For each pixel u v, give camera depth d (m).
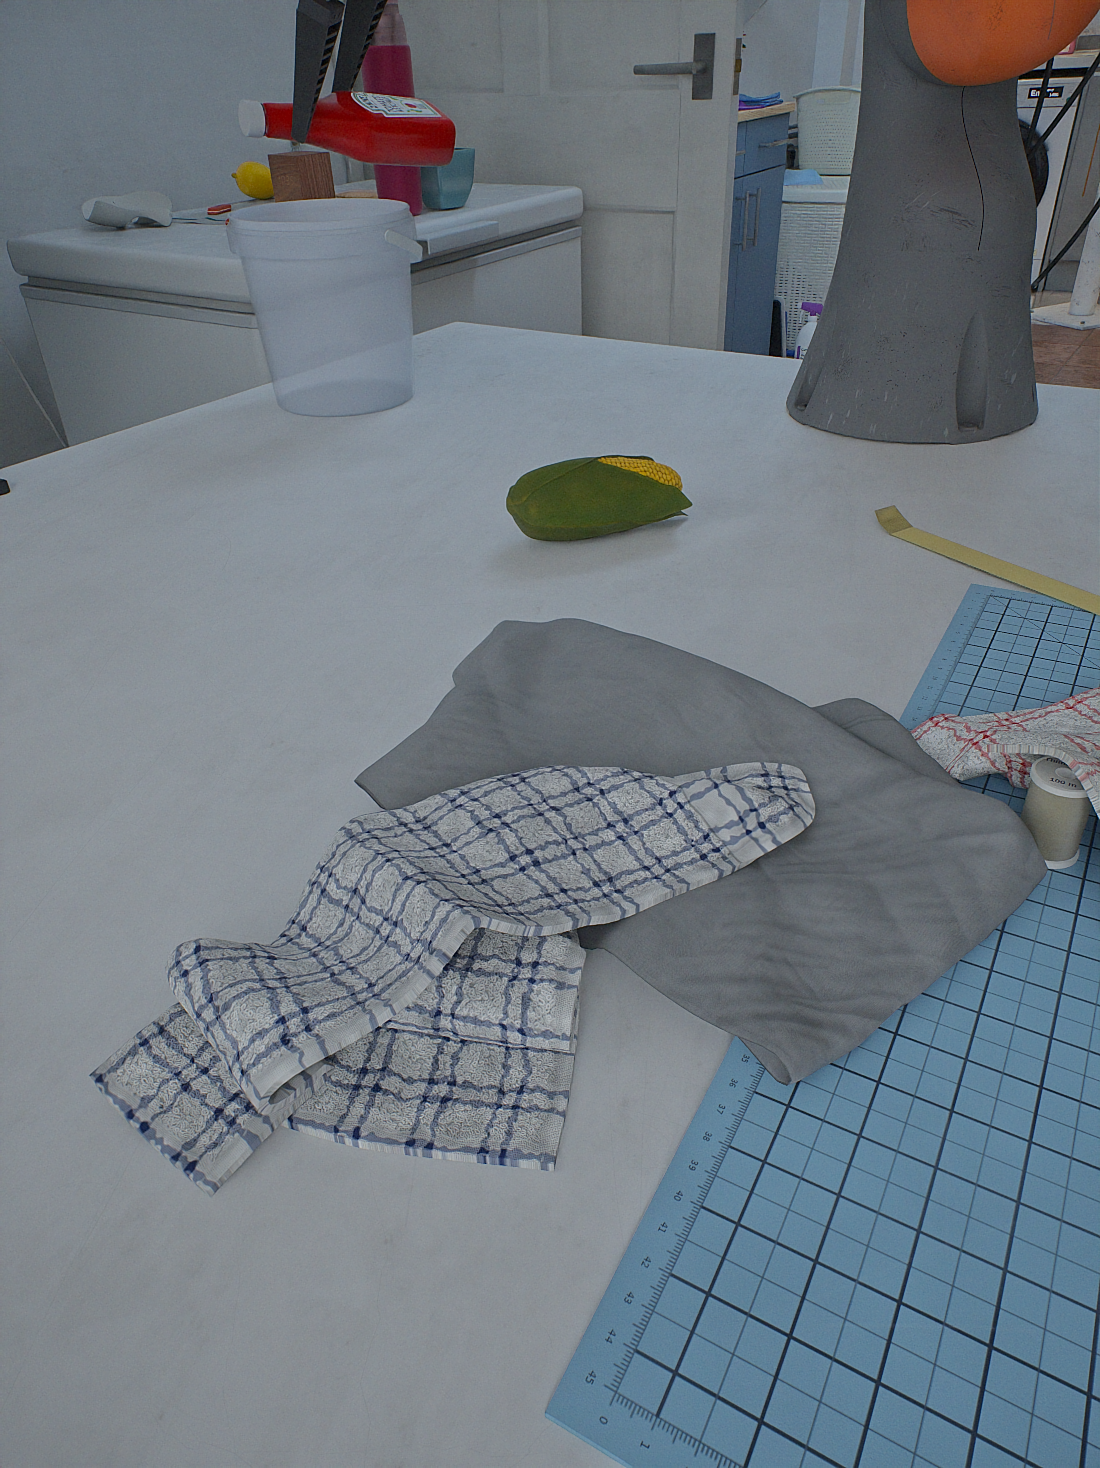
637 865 0.463
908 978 0.408
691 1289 0.324
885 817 0.486
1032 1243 0.333
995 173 0.919
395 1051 0.399
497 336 1.421
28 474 1.001
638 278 2.233
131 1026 0.423
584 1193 0.354
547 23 2.102
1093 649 0.644
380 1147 0.369
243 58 2.155
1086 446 0.958
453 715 0.550
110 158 1.973
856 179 0.973
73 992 0.440
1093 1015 0.407
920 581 0.739
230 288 1.502
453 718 0.548
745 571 0.765
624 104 2.078
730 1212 0.344
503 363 1.299
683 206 2.104
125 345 1.682
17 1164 0.373
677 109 2.025
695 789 0.484
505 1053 0.398
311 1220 0.350
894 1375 0.302
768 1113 0.375
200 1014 0.385
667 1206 0.346
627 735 0.549
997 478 0.901
